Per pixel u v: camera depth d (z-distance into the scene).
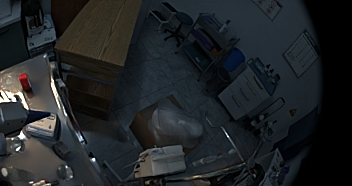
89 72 1.513
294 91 1.635
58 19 1.954
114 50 1.074
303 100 1.503
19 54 1.429
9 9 0.984
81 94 1.592
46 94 0.761
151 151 0.641
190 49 2.713
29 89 0.732
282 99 1.772
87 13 1.218
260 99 1.822
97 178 0.619
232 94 2.202
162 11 3.382
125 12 1.379
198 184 1.595
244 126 2.375
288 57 1.609
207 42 2.317
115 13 1.326
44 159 0.578
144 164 0.673
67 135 0.692
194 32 2.401
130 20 1.328
